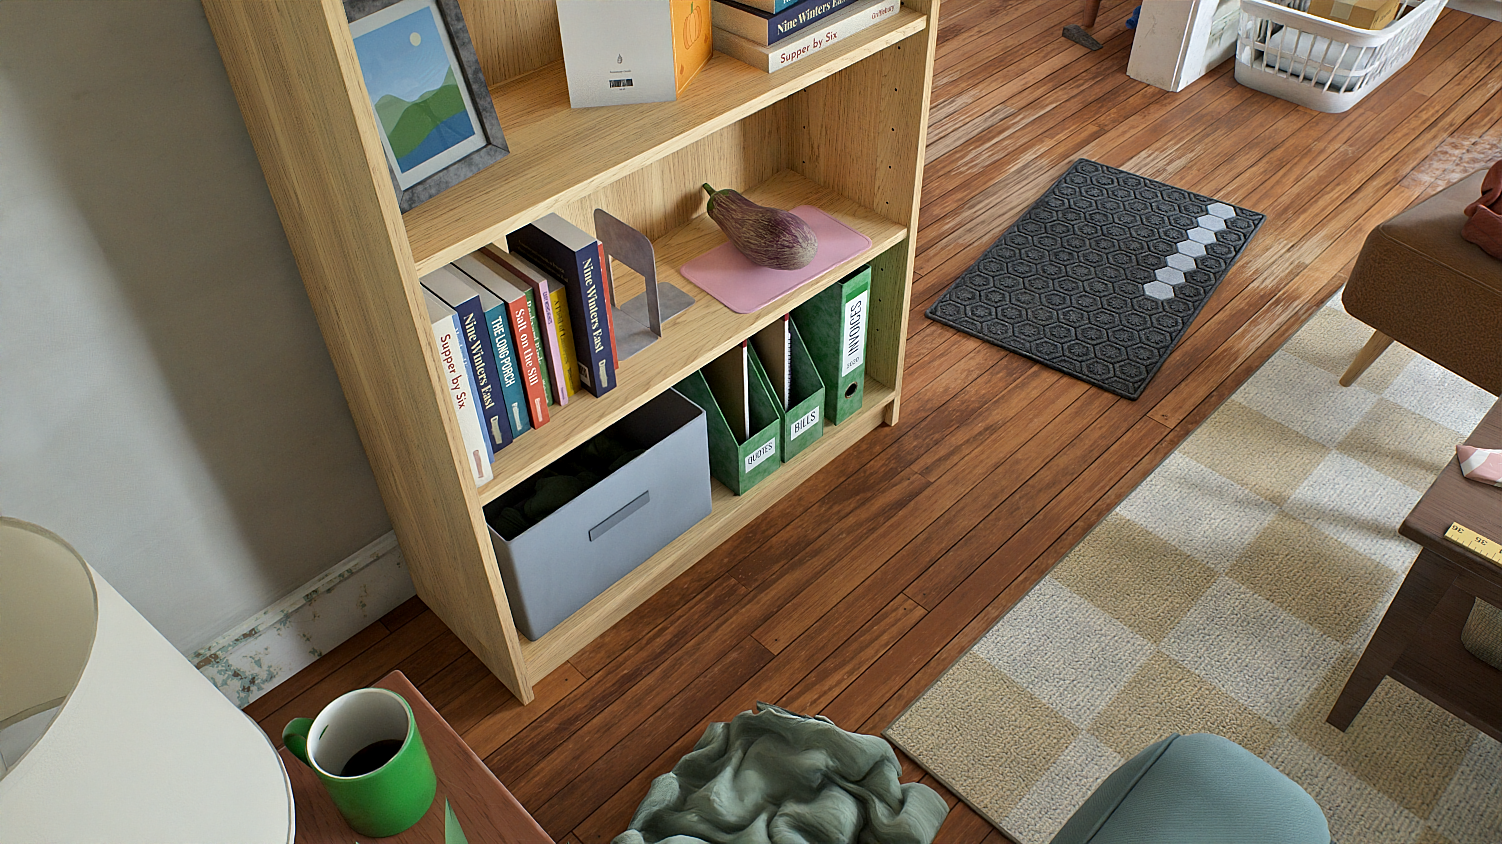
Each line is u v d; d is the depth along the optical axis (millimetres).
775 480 1830
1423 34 3005
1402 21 2702
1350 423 2019
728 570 1803
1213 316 2263
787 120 1827
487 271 1330
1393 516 1855
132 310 1238
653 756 1562
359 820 849
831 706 1616
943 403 2086
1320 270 2371
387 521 1678
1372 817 1472
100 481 1311
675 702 1625
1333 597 1736
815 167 1836
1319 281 2342
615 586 1672
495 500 1745
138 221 1195
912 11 1522
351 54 946
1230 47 3075
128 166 1160
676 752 1566
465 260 1348
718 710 1614
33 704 701
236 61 1125
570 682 1654
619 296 1631
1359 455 1960
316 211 1180
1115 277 2353
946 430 2033
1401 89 2952
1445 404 2051
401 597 1758
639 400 1475
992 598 1753
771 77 1386
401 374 1252
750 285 1642
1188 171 2671
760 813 1446
